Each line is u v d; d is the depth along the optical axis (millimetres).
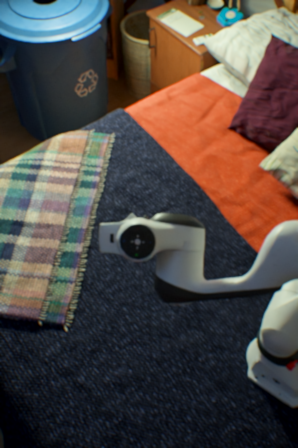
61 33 2405
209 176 2033
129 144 2120
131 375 1564
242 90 2341
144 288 1735
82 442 1452
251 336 1638
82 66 2602
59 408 1506
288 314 1240
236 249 1822
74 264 1779
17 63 2537
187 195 1963
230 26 2580
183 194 1967
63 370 1572
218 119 2219
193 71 2608
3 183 1985
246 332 1645
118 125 2182
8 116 3129
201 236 1082
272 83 2012
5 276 1749
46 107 2743
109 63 3247
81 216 1898
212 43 2349
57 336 1635
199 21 2620
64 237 1847
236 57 2252
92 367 1577
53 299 1703
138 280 1753
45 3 2830
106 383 1549
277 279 1001
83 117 2854
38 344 1620
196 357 1597
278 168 1909
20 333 1640
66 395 1528
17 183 1986
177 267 1062
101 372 1569
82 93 2727
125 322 1664
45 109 2756
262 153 2104
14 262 1781
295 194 1900
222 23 2585
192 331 1647
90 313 1682
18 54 2483
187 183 1995
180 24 2602
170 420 1488
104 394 1530
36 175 2009
